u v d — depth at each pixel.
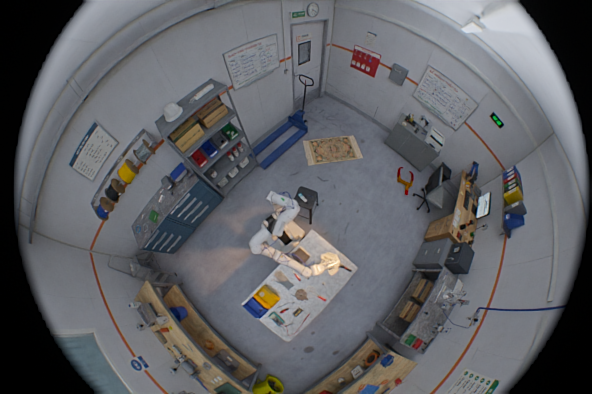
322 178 3.024
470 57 0.966
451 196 2.882
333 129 3.489
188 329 1.700
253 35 1.495
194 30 0.924
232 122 2.417
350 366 1.534
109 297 0.835
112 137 0.902
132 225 1.676
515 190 0.964
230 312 2.106
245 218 2.736
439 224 2.286
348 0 1.509
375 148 3.310
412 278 2.286
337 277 1.620
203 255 2.463
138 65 0.727
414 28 1.294
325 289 1.571
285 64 2.298
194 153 2.015
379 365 1.090
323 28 2.196
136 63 0.693
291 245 2.268
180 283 2.164
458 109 1.779
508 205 1.147
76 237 0.665
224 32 1.198
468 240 1.786
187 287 2.210
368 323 2.031
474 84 1.227
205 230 2.636
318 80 3.453
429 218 2.704
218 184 2.701
